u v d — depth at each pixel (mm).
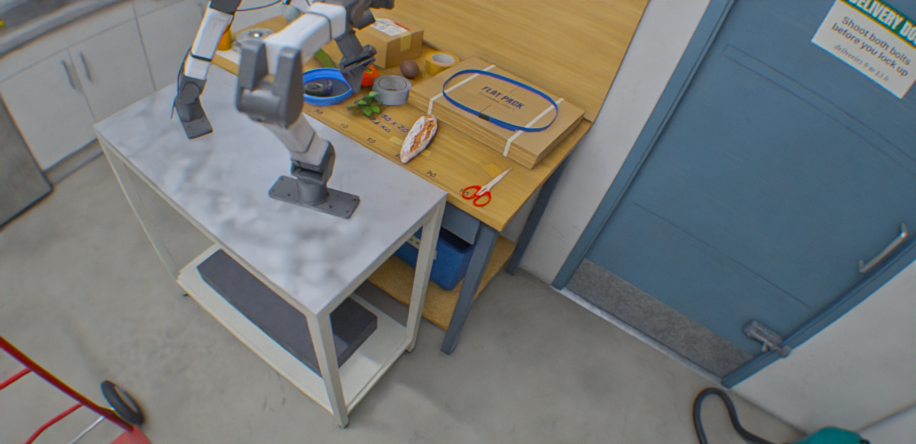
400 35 1409
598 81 1346
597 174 1582
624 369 1859
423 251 1225
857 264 1209
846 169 1078
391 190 1043
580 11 1231
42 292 1540
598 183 1603
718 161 1315
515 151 1221
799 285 1387
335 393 1175
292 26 654
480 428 1595
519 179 1193
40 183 1772
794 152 1151
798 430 1749
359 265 891
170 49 2125
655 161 1446
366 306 1692
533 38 1370
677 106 1286
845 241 1196
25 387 1266
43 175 1849
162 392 1431
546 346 1877
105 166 2076
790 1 919
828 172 1118
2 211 1623
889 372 1302
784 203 1260
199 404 1440
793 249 1328
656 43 1180
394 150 1184
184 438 1345
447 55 1493
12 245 1636
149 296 1670
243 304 1488
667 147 1390
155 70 2116
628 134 1416
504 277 2082
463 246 1919
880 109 927
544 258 2008
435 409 1617
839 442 1277
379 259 933
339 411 1316
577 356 1868
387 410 1581
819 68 974
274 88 615
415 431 1547
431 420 1586
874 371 1344
